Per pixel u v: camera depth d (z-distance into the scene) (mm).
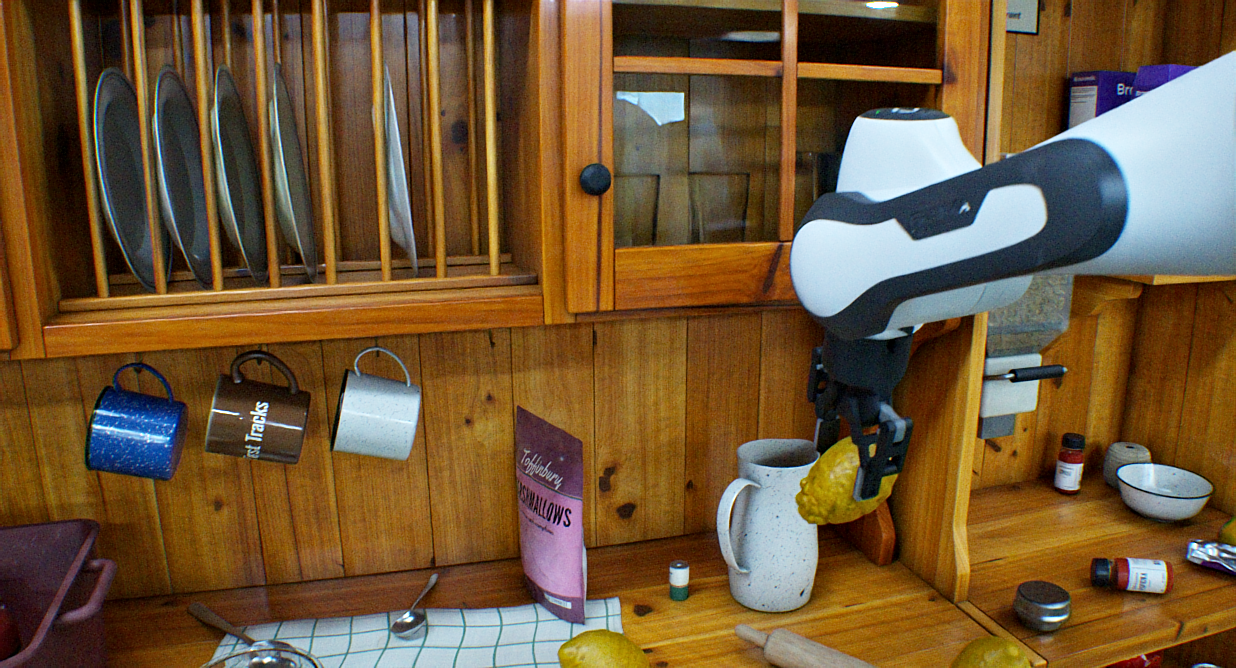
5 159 680
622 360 1203
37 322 715
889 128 603
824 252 539
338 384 1101
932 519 1117
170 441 790
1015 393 1180
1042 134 1322
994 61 947
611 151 807
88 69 891
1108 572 1075
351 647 988
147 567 1080
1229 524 1168
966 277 450
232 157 922
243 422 807
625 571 1183
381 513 1154
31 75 731
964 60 891
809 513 798
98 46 927
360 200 1060
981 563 1176
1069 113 1295
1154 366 1426
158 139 753
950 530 1080
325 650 980
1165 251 373
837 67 855
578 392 1195
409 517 1166
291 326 779
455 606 1089
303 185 992
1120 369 1477
